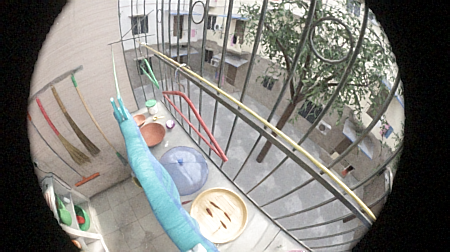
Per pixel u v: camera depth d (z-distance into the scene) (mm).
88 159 831
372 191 2827
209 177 703
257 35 265
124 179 1394
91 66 576
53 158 519
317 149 6101
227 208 572
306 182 306
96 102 733
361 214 142
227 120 7112
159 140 824
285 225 3263
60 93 460
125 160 1209
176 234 81
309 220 3272
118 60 705
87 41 463
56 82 401
